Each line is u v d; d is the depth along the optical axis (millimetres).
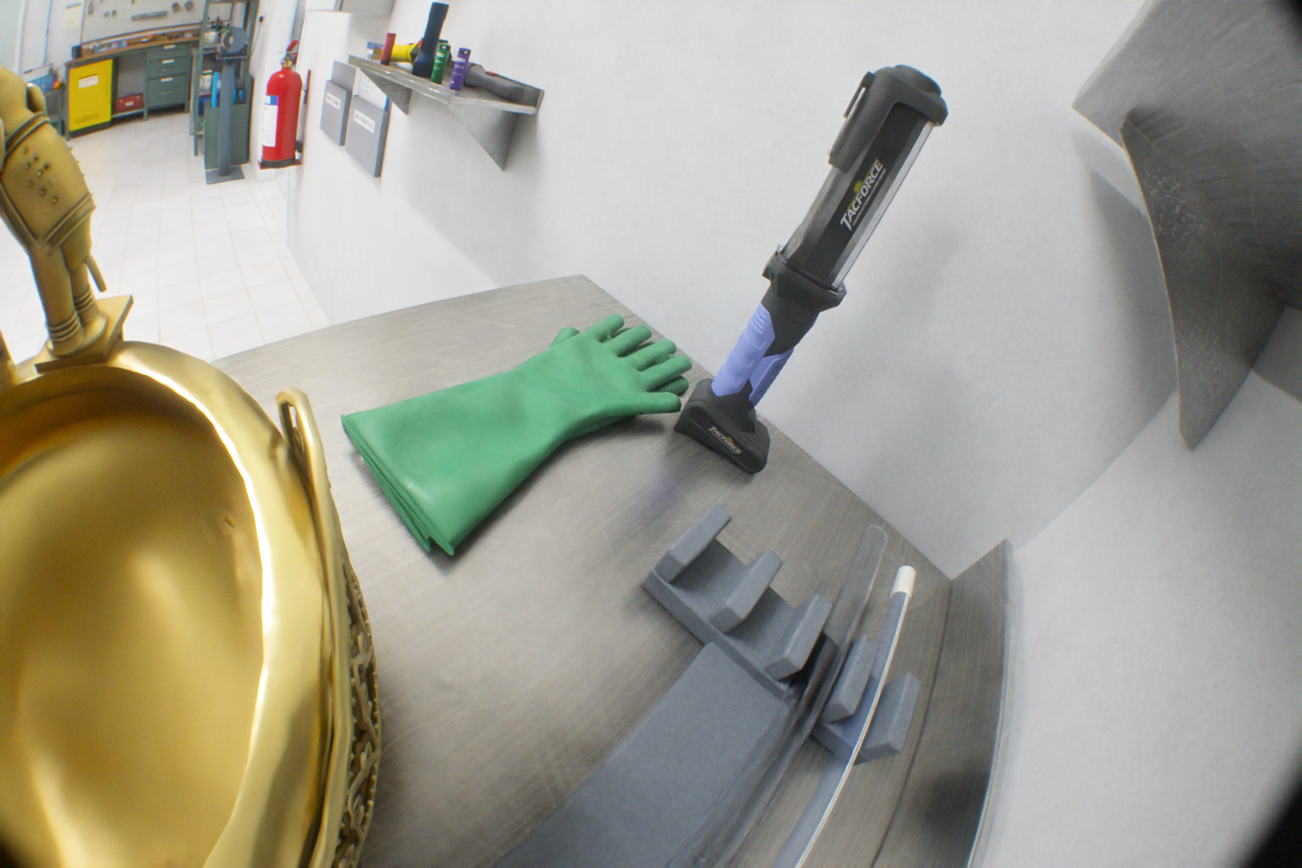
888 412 425
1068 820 91
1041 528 338
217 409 122
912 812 176
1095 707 137
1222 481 123
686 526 332
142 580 118
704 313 529
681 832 160
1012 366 330
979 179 299
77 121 1634
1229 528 101
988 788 143
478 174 707
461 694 191
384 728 162
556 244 644
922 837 149
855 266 403
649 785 177
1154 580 153
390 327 375
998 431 353
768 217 442
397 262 990
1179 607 117
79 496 110
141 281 1201
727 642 247
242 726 103
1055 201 259
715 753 199
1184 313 157
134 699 82
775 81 382
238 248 1609
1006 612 263
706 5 387
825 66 346
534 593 251
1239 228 97
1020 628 271
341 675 80
